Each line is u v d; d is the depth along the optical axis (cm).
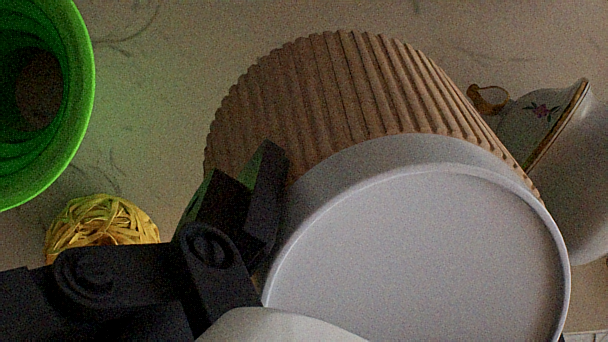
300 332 8.2
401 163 12.8
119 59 40.4
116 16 40.4
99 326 9.6
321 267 13.3
